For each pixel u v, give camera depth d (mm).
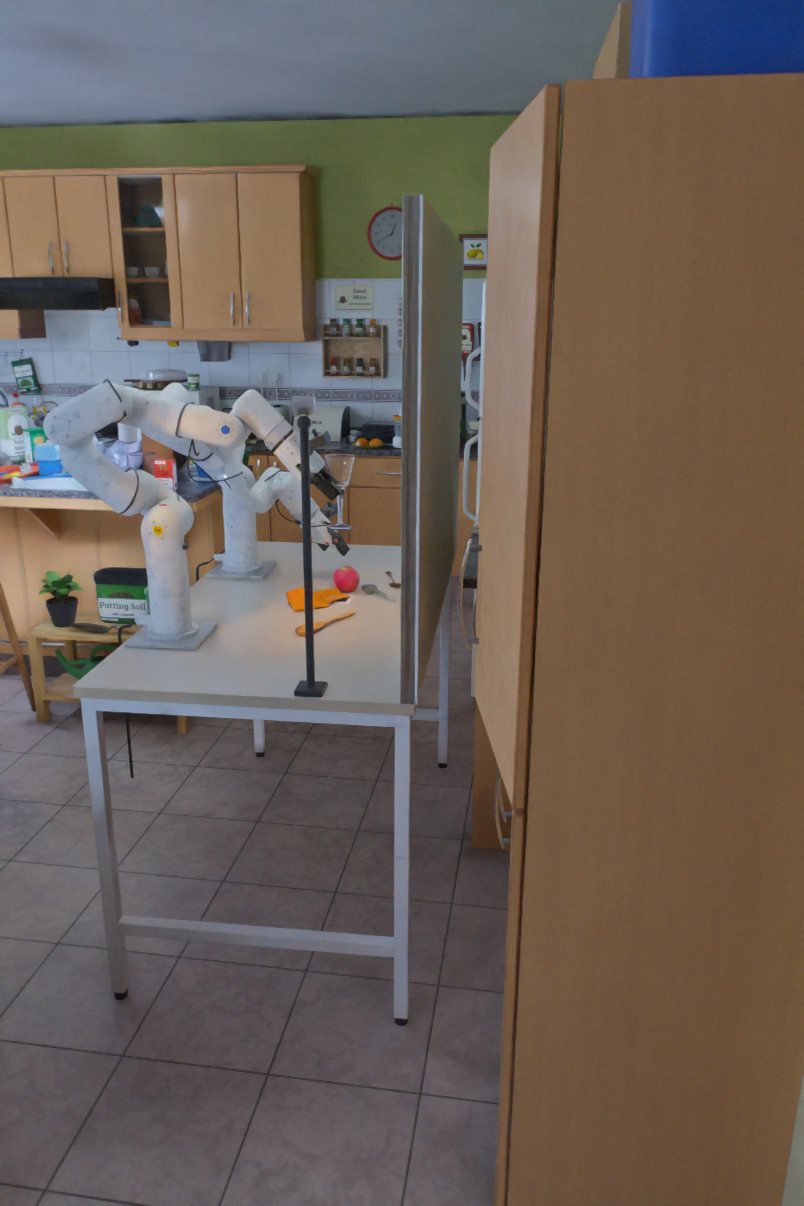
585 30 3458
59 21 3387
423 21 3363
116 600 3623
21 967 2298
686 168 985
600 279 1029
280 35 3543
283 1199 1701
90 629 3533
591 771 1205
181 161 5253
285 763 3347
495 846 2812
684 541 1100
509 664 1249
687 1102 1333
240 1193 1712
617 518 1104
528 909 1280
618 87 972
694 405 1053
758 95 955
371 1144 1814
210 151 5213
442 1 3146
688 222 999
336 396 5502
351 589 2602
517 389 1167
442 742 3286
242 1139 1824
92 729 1983
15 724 3650
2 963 2312
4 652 4128
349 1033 2094
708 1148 1351
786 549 1085
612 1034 1319
